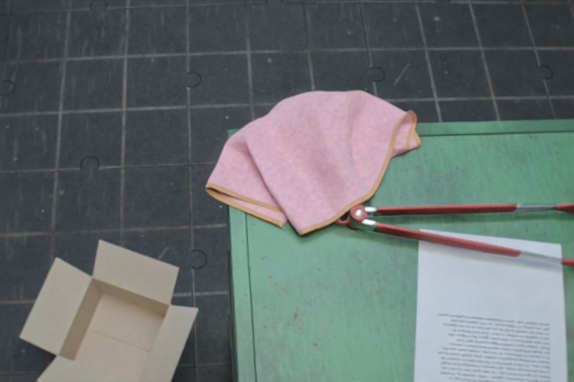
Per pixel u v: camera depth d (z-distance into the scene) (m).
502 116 1.862
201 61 1.860
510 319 0.648
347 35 1.932
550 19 2.021
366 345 0.629
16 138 1.725
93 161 1.715
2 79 1.794
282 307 0.638
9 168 1.690
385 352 0.628
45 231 1.631
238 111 1.805
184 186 1.707
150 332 1.546
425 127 0.732
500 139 0.730
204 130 1.775
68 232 1.636
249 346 0.621
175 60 1.855
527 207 0.684
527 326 0.646
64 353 1.420
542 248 0.681
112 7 1.914
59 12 1.895
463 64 1.923
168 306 1.459
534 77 1.926
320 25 1.939
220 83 1.836
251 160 0.693
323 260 0.660
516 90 1.902
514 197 0.703
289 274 0.652
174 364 1.332
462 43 1.954
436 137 0.725
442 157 0.716
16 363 1.498
